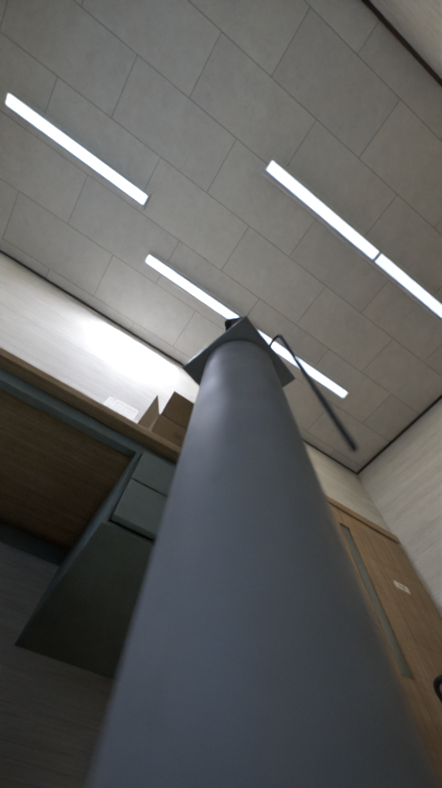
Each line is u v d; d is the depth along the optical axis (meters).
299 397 3.266
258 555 0.156
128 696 0.125
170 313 2.931
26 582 0.920
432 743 1.247
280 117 2.314
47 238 2.686
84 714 0.774
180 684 0.114
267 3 2.070
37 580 0.941
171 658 0.124
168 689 0.115
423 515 2.684
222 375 0.426
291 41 2.143
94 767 0.121
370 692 0.115
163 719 0.107
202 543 0.170
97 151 2.423
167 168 2.460
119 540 0.587
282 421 0.312
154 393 2.313
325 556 0.168
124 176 2.469
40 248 2.720
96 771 0.114
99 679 0.843
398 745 0.105
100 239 2.681
